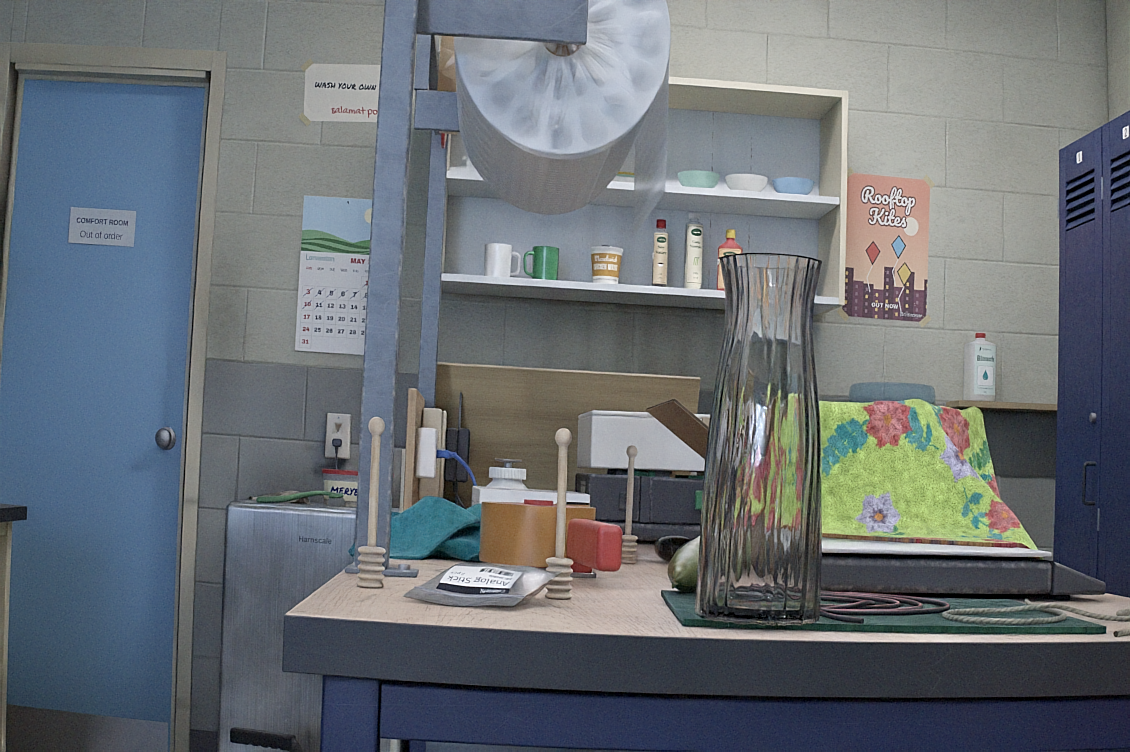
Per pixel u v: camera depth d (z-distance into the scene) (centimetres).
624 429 203.8
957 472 143.8
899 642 87.5
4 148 455.5
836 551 119.5
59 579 444.4
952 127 469.2
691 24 467.4
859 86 468.6
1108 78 473.6
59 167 458.1
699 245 438.1
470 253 454.0
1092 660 88.0
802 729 88.8
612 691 86.2
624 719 88.2
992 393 449.5
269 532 390.0
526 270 432.1
